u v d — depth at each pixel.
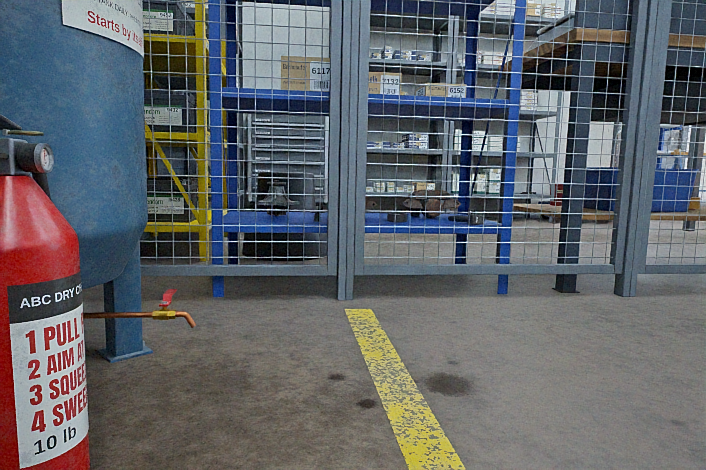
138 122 0.912
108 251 0.859
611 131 4.804
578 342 1.235
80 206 0.780
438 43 4.451
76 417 0.572
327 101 1.560
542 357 1.128
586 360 1.115
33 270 0.513
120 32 0.831
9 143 0.522
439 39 4.464
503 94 4.617
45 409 0.535
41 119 0.723
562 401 0.910
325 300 1.578
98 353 1.091
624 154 1.653
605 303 1.620
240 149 3.900
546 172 4.773
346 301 1.572
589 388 0.968
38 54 0.712
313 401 0.888
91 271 0.845
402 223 1.677
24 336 0.514
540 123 4.700
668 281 1.988
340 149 1.519
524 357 1.125
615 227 1.696
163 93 2.172
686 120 2.203
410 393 0.927
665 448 0.760
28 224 0.517
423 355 1.123
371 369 1.035
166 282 1.774
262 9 4.245
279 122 3.990
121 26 0.833
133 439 0.751
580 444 0.766
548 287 1.833
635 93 1.627
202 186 2.145
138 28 0.900
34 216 0.525
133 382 0.949
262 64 4.305
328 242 1.560
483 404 0.891
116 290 1.044
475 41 2.018
